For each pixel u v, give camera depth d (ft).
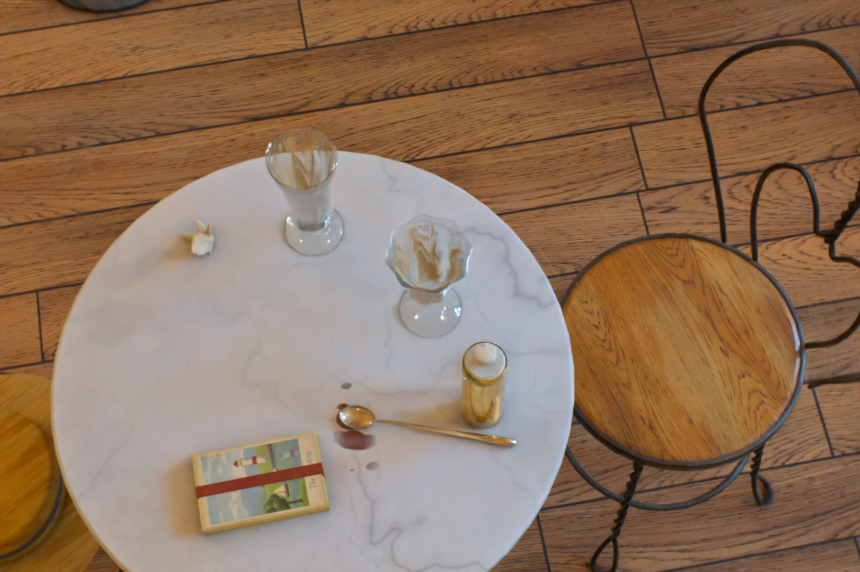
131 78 9.355
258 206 6.230
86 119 9.237
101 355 5.965
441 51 9.425
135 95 9.305
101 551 8.146
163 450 5.804
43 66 9.393
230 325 6.014
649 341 6.998
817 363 8.569
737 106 9.255
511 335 5.992
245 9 9.559
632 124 9.207
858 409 8.456
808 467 8.320
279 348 5.973
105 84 9.338
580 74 9.353
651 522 8.198
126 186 9.048
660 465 6.780
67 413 5.867
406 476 5.758
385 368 5.937
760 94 9.289
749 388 6.899
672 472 8.311
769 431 6.814
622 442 6.798
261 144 9.161
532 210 8.971
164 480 5.756
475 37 9.466
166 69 9.380
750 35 9.463
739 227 8.920
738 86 9.313
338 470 5.769
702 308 7.064
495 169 9.084
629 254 7.174
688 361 6.957
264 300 6.058
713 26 9.492
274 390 5.902
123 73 9.370
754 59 9.392
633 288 7.106
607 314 7.052
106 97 9.300
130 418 5.857
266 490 5.668
